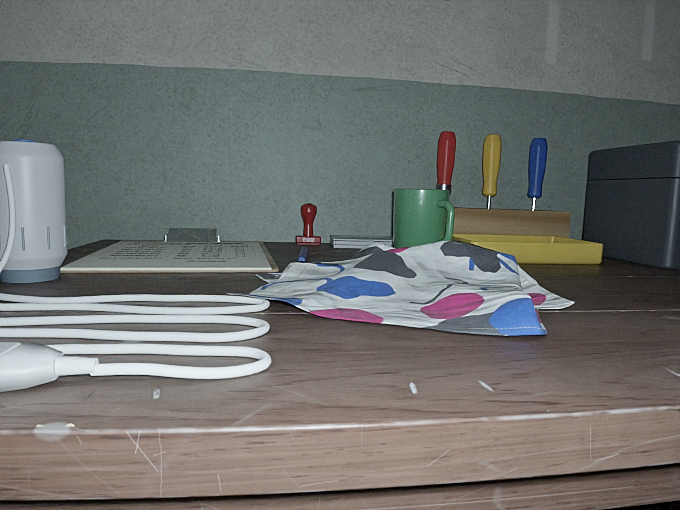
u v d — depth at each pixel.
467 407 0.198
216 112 0.818
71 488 0.169
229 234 0.849
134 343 0.267
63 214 0.443
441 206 0.659
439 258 0.460
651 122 0.932
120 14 0.774
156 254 0.597
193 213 0.836
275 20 0.810
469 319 0.320
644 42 0.907
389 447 0.184
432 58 0.855
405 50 0.847
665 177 0.645
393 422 0.184
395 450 0.185
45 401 0.189
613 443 0.199
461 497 0.230
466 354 0.266
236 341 0.278
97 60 0.779
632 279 0.552
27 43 0.760
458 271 0.445
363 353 0.264
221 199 0.839
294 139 0.842
